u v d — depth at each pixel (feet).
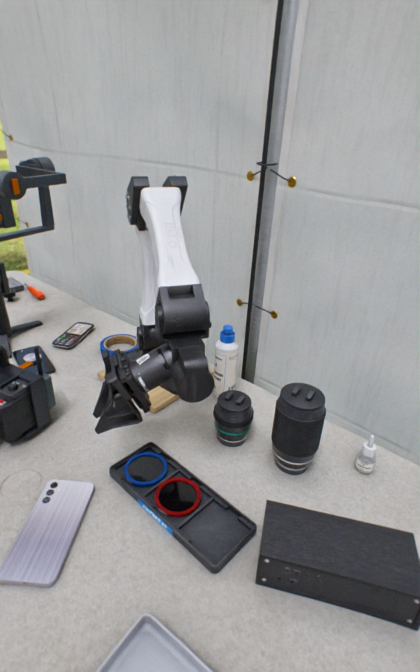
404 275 2.513
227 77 2.827
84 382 3.177
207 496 2.268
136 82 3.335
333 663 1.659
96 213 4.272
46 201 3.604
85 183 4.222
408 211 2.382
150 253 2.617
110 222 4.175
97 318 4.114
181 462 2.502
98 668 1.548
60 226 4.804
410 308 2.555
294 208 2.830
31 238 5.328
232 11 2.662
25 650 1.667
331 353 3.036
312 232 2.800
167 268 2.110
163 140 3.364
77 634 1.709
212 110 2.987
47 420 2.688
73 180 4.341
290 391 2.306
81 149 4.075
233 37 2.710
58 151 4.329
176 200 2.265
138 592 1.850
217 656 1.656
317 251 2.822
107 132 3.747
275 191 2.869
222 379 2.955
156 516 2.129
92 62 3.572
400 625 1.782
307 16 2.395
